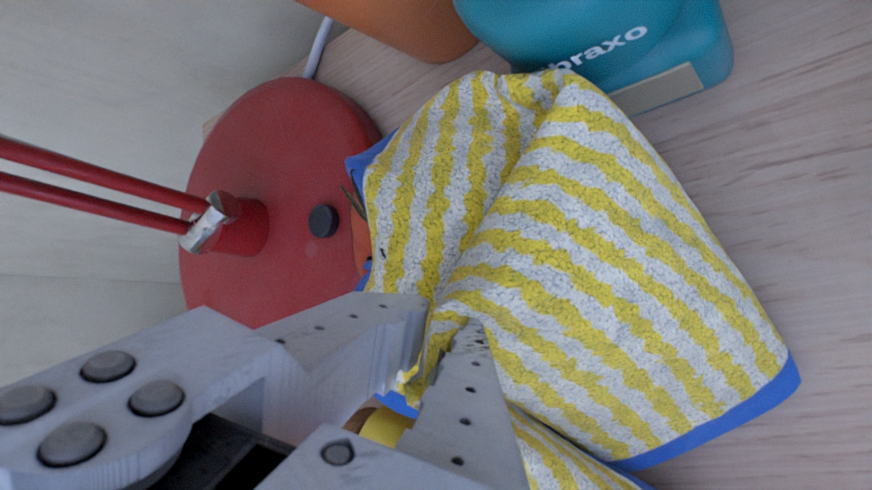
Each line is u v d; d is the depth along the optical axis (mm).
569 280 127
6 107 423
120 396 67
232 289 296
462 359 108
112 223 710
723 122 180
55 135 473
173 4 336
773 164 170
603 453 167
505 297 123
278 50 393
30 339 886
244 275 290
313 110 273
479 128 164
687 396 154
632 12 139
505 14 142
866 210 155
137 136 492
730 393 155
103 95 422
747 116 176
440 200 152
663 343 141
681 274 141
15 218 651
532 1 137
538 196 132
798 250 163
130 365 72
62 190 228
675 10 152
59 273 920
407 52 243
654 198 142
